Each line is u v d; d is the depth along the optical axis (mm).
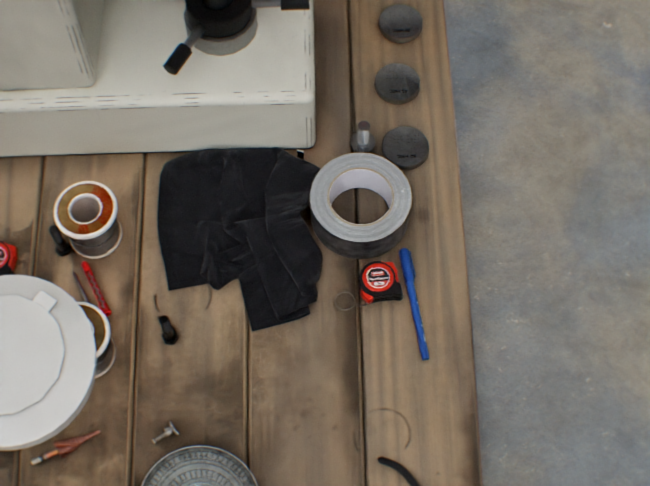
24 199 1448
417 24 1547
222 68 1377
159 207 1439
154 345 1364
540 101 2539
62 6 1208
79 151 1459
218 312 1382
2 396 933
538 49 2600
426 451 1307
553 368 2271
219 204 1440
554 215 2417
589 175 2458
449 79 1523
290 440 1314
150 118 1390
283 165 1432
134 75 1374
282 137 1440
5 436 927
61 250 1403
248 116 1392
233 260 1381
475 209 2423
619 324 2310
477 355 2284
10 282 986
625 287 2345
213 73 1374
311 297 1374
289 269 1373
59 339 955
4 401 931
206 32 1351
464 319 1377
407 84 1505
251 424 1322
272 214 1390
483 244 2389
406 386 1341
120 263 1410
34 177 1462
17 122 1388
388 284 1372
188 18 1359
